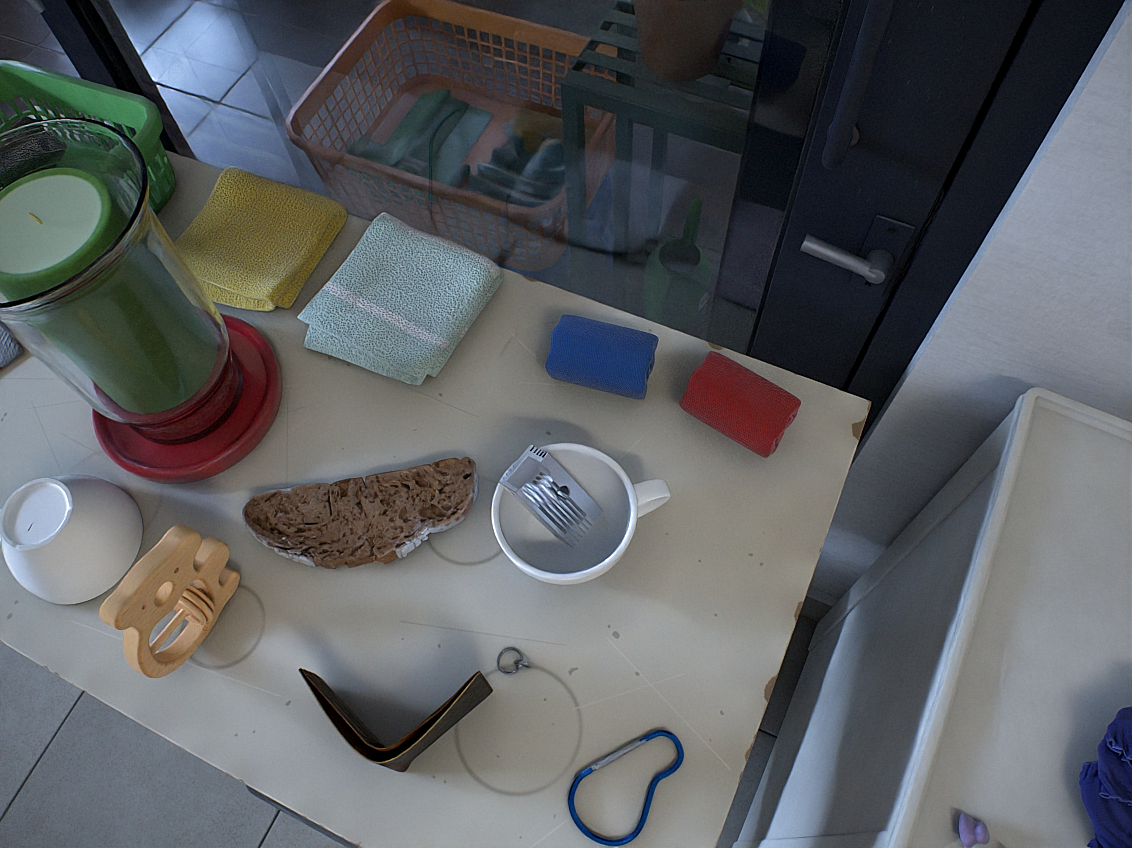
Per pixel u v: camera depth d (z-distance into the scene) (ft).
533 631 1.968
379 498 2.084
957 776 1.747
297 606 2.010
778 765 3.666
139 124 2.501
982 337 2.216
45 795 4.199
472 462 2.105
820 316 2.608
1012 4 1.567
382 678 1.928
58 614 2.013
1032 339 2.140
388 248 2.397
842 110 1.779
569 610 1.989
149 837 4.103
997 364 2.277
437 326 2.276
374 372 2.299
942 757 1.766
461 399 2.254
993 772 1.748
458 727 1.875
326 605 2.009
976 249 2.081
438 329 2.269
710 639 1.948
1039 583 1.930
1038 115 1.708
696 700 1.887
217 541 1.904
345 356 2.288
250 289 2.345
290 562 2.060
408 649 1.957
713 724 1.863
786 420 2.022
